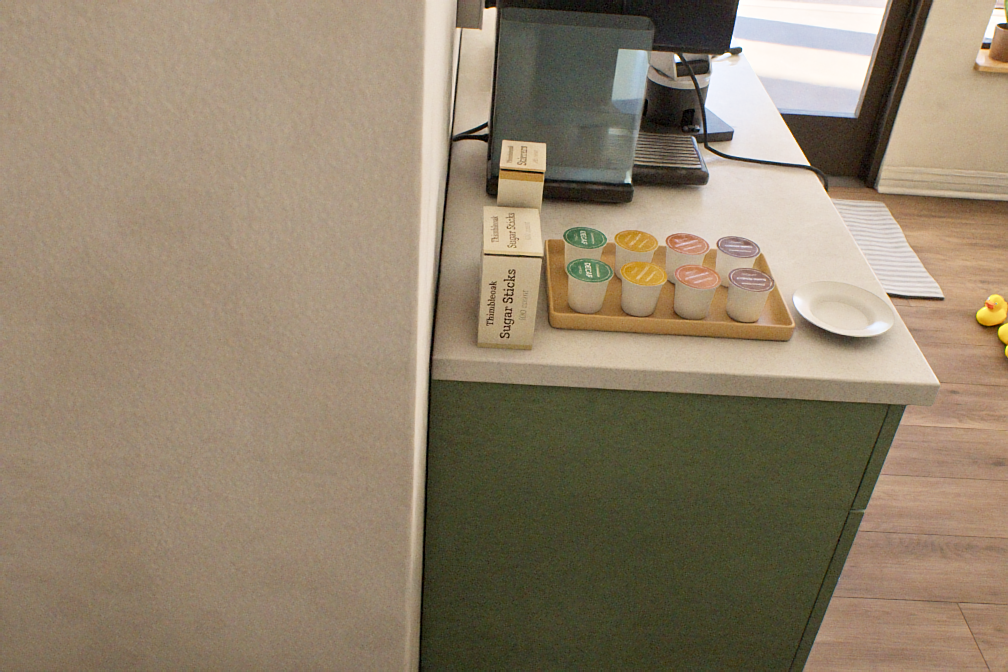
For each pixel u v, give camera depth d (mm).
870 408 1041
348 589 831
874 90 3360
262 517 782
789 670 1298
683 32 1212
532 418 1049
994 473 2281
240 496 769
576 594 1208
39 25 559
